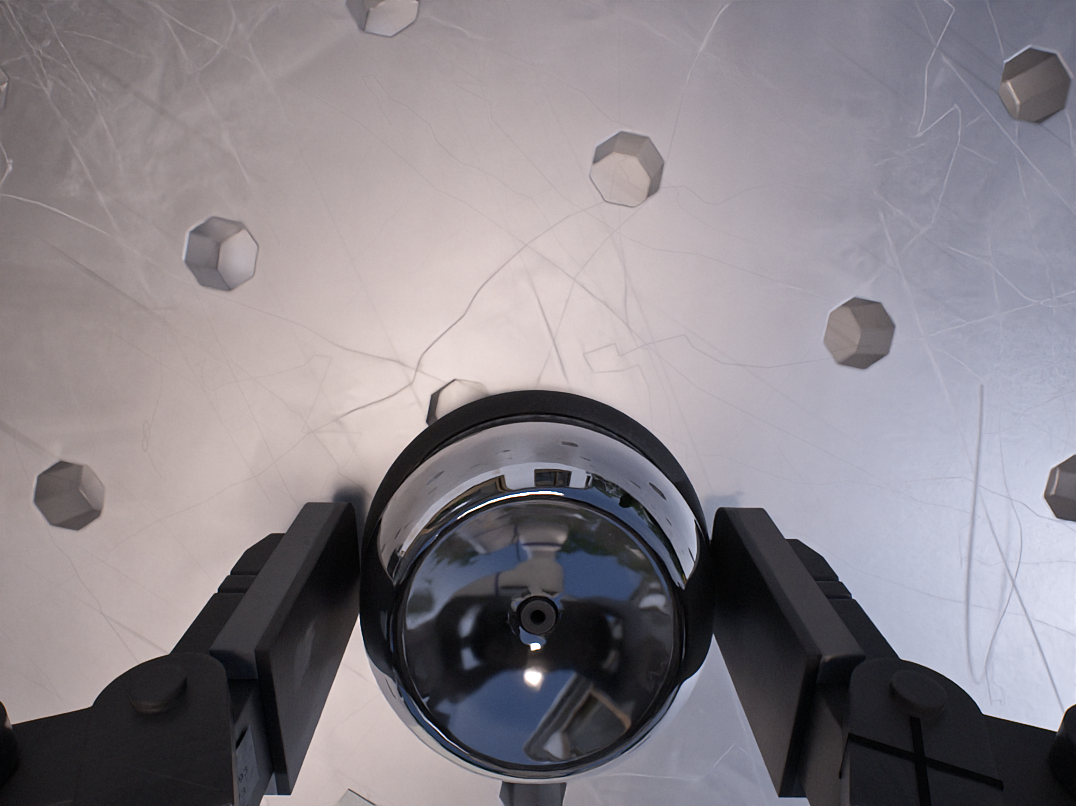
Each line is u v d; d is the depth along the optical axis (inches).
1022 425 4.57
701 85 4.35
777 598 3.23
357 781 4.75
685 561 3.33
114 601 4.61
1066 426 4.58
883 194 4.43
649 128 4.37
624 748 3.34
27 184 4.36
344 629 4.03
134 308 4.44
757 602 3.48
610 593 3.45
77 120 4.33
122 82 4.31
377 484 4.56
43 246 4.40
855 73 4.36
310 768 4.74
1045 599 4.69
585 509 3.24
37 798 2.31
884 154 4.40
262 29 4.29
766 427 4.56
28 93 4.31
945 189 4.43
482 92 4.34
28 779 2.38
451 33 4.31
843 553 4.64
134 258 4.41
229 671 2.86
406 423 4.53
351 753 4.73
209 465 4.54
